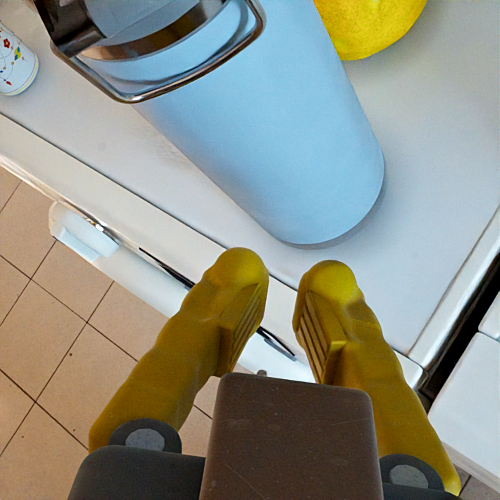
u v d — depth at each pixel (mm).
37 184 572
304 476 116
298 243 362
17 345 1514
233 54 203
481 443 320
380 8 347
